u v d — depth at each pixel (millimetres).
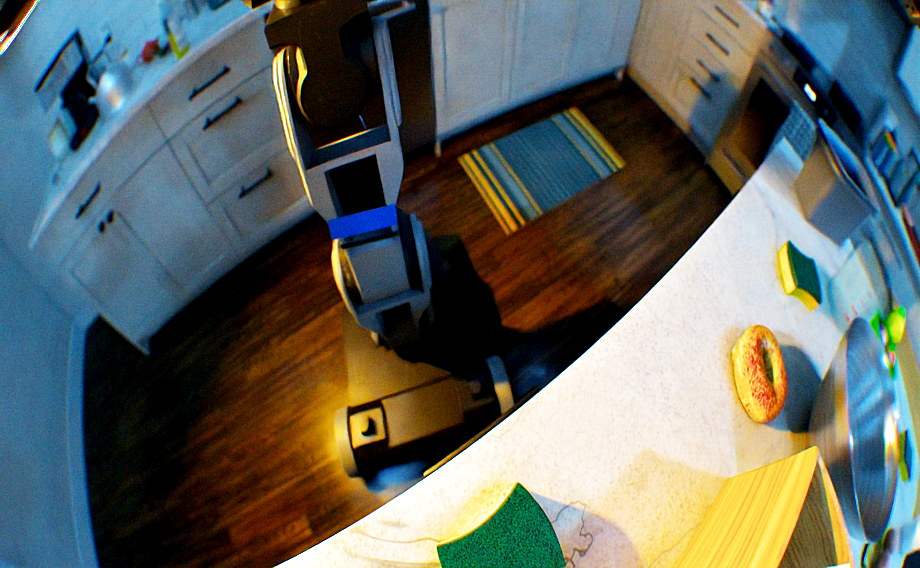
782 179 442
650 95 2012
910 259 440
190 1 795
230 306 1367
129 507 911
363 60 397
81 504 778
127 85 650
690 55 1510
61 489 652
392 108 441
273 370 1248
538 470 273
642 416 288
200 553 906
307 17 308
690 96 1651
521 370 1255
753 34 1057
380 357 1099
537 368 1257
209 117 885
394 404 1014
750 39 1089
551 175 1650
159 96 700
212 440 1111
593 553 241
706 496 249
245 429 1142
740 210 399
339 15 322
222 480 1048
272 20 297
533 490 266
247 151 1080
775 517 143
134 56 827
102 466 958
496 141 1749
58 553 430
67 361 1024
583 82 2030
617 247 1479
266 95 993
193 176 968
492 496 265
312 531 1005
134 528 875
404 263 645
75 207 606
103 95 565
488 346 1295
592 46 1728
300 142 436
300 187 1350
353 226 536
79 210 615
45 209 505
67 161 604
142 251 956
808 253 370
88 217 676
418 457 1129
